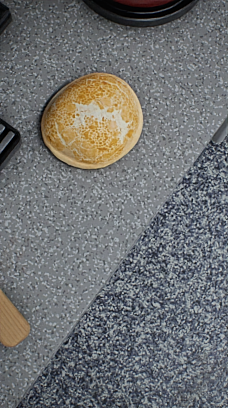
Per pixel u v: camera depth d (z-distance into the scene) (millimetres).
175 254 1909
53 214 994
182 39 1041
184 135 1018
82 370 1853
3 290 975
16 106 1017
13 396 954
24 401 1836
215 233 1922
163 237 1915
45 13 1040
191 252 1911
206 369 1864
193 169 1947
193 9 1049
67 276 981
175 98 1027
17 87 1021
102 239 991
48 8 1042
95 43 1036
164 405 1846
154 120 1020
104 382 1850
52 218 993
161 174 1008
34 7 1041
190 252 1911
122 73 1030
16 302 973
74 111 970
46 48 1032
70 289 979
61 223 993
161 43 1039
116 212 998
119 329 1873
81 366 1855
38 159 1006
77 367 1854
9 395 954
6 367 959
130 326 1875
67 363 1855
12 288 976
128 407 1842
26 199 996
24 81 1023
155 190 1004
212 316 1886
